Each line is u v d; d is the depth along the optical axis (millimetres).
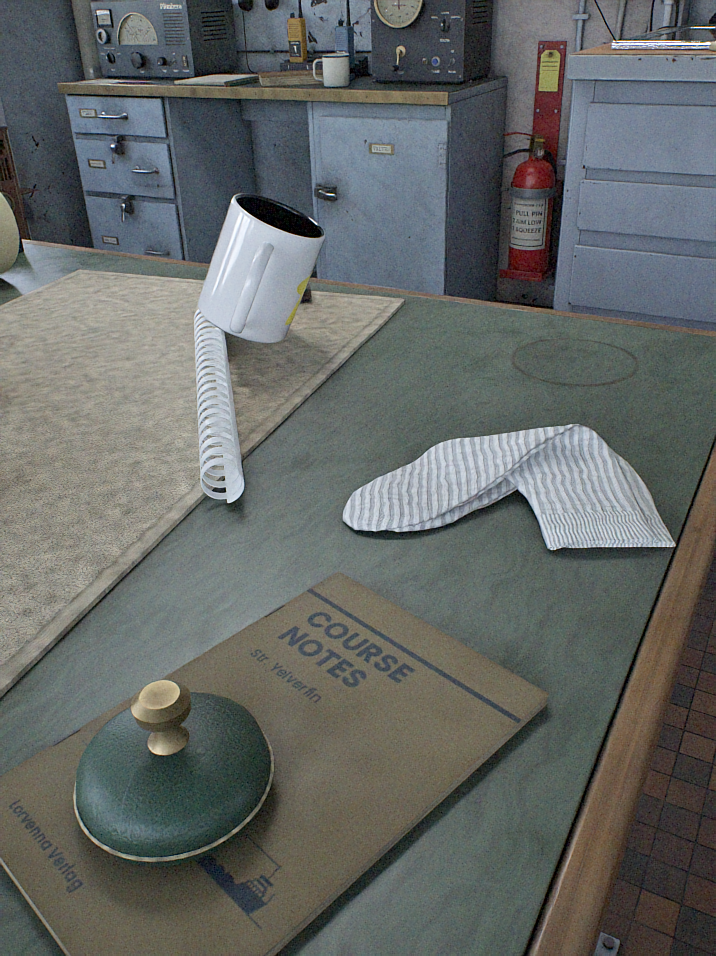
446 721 351
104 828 290
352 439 584
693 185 1703
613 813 317
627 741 347
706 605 1756
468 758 333
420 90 2467
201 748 307
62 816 316
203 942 272
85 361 714
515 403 626
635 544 459
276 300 697
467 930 279
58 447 579
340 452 568
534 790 327
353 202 2696
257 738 320
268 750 327
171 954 269
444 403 629
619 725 354
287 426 604
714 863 1247
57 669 394
